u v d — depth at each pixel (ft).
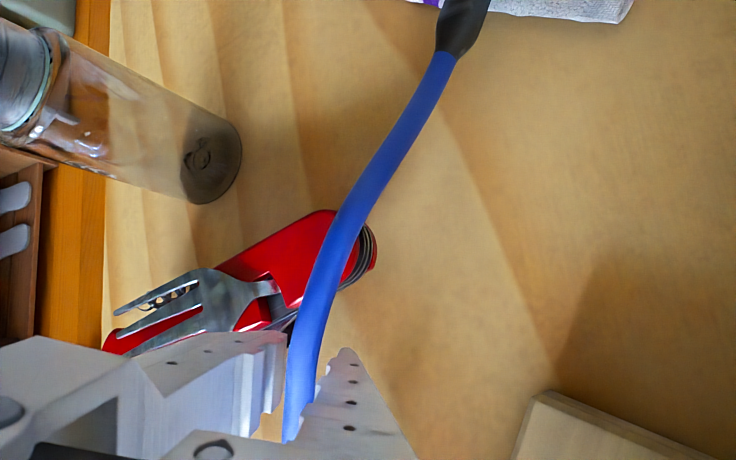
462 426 0.467
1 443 0.172
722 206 0.409
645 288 0.422
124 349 0.577
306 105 0.619
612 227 0.442
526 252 0.471
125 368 0.239
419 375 0.494
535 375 0.448
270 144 0.633
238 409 0.365
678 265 0.415
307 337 0.370
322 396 0.309
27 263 4.480
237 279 0.513
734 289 0.395
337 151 0.586
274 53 0.659
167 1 0.779
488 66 0.522
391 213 0.540
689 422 0.392
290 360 0.373
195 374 0.312
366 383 0.337
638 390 0.411
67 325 4.340
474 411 0.465
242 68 0.680
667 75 0.445
